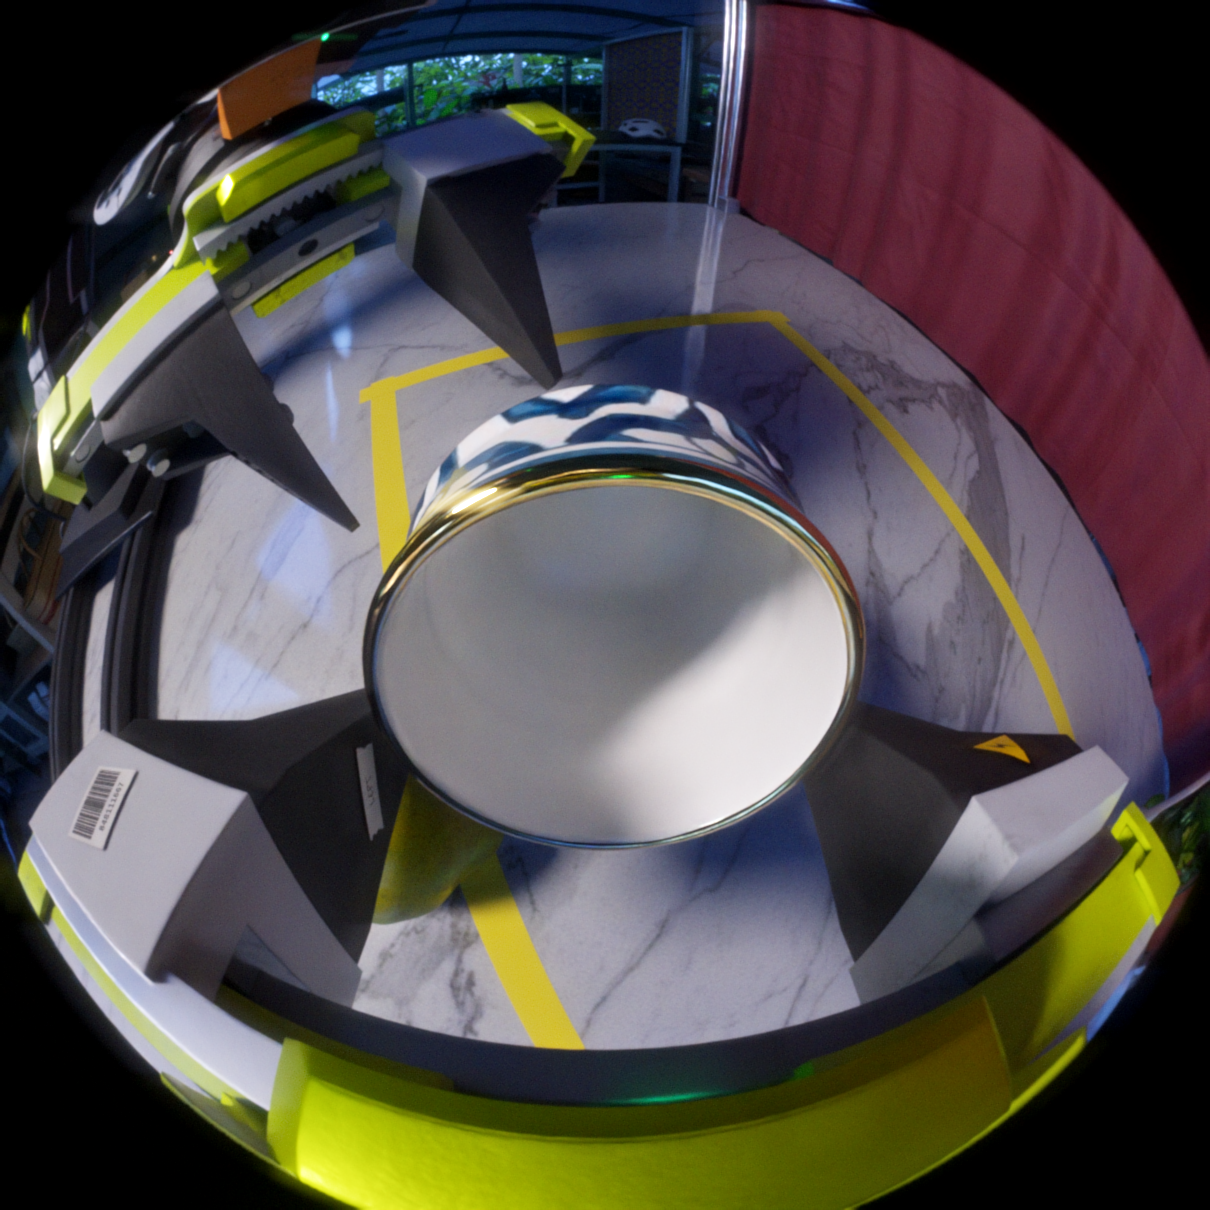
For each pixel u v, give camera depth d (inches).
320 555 8.69
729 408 10.89
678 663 4.58
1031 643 8.03
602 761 3.87
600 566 5.40
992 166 5.03
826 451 10.36
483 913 5.85
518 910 5.92
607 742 4.10
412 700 2.79
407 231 3.43
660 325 12.75
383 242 98.75
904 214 11.64
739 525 4.16
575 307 13.27
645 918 5.91
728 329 12.89
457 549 3.81
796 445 10.38
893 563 8.90
